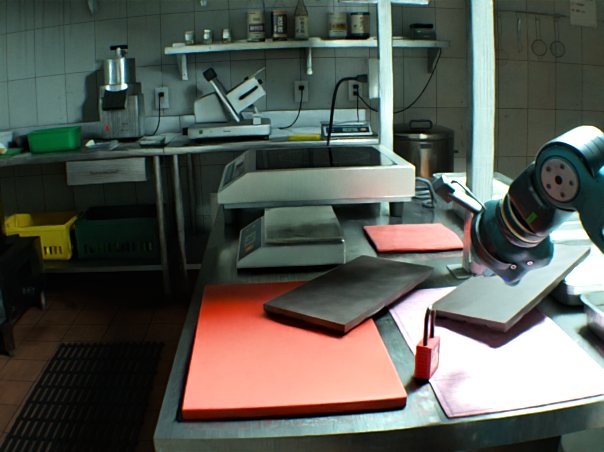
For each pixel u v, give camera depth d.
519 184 0.552
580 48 3.571
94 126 3.523
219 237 1.379
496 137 3.690
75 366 2.442
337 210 1.594
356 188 1.470
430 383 0.725
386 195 1.479
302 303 0.904
